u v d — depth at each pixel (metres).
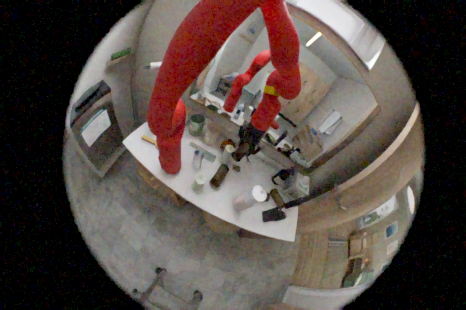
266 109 0.323
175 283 0.407
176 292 0.321
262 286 0.675
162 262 0.512
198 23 0.069
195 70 0.144
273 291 0.631
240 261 0.850
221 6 0.050
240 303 0.439
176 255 0.639
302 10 0.129
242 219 0.461
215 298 0.431
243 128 0.474
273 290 0.643
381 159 0.244
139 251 0.442
